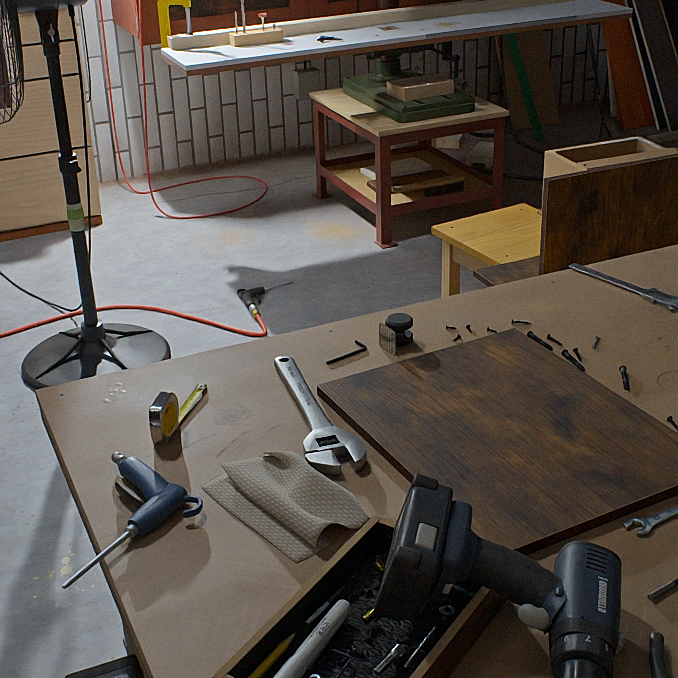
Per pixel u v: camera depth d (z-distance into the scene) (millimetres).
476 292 1718
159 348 3090
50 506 2473
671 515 1185
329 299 3403
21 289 3538
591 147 2957
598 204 2175
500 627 1045
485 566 1010
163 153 4499
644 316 1625
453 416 1362
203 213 4114
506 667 998
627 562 1124
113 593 1159
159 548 1170
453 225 2786
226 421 1398
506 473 1248
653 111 4865
